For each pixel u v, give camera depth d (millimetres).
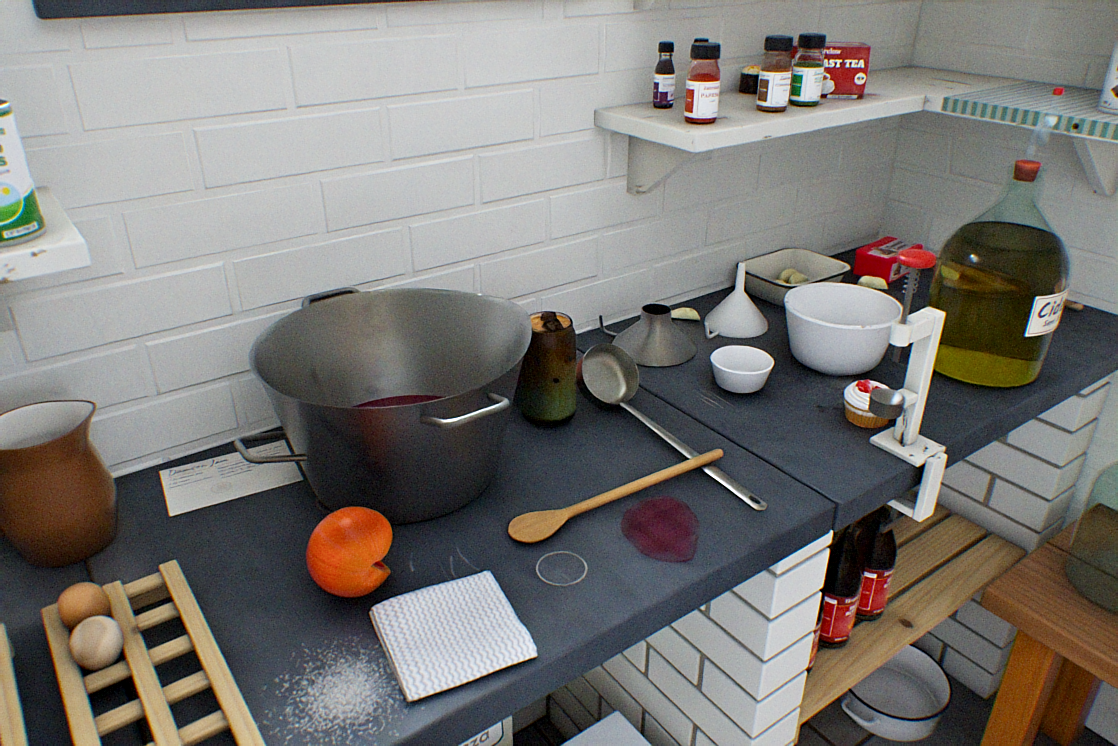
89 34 853
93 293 945
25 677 759
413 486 913
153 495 1004
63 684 709
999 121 1280
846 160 1657
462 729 739
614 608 836
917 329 986
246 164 990
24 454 821
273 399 892
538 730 1736
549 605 840
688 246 1487
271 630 810
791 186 1592
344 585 808
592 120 1261
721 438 1116
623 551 913
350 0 968
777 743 1239
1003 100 1312
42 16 807
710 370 1288
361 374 1109
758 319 1400
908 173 1728
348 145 1055
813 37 1219
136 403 1022
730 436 1120
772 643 1108
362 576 811
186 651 759
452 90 1111
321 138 1031
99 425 1003
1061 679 1660
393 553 910
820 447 1096
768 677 1139
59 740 700
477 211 1204
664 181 1395
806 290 1324
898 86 1433
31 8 818
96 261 935
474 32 1098
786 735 1248
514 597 850
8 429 882
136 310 979
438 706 731
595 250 1360
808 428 1138
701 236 1498
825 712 1774
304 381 1045
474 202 1194
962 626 1792
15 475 833
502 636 779
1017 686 1419
